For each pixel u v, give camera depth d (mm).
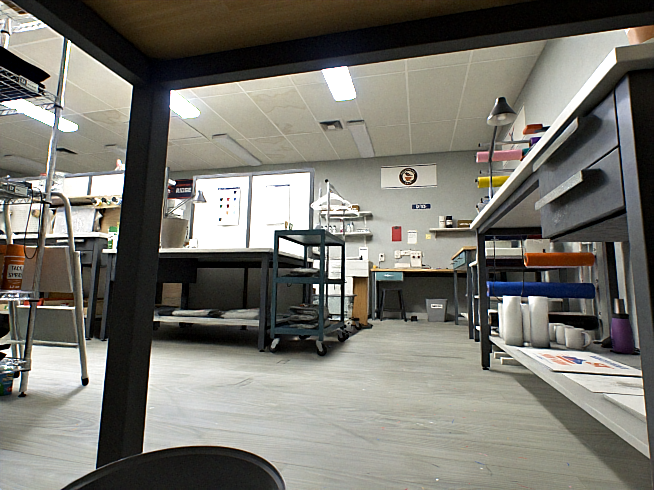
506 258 2385
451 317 5464
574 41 2646
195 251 2783
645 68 617
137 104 596
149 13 501
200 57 587
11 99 1682
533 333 1790
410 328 4227
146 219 572
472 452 1059
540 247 2814
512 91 4005
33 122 5005
